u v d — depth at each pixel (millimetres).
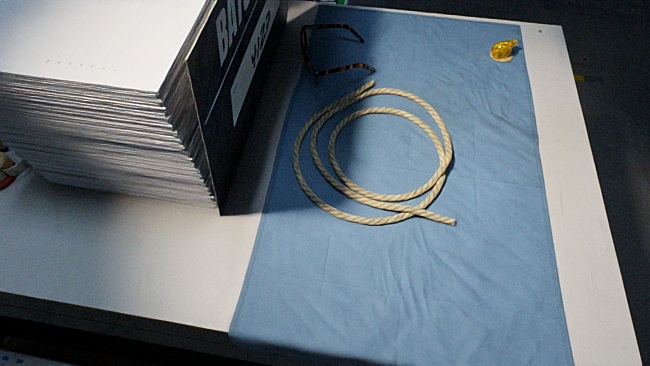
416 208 587
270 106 723
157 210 611
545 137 682
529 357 498
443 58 787
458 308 530
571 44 2104
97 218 605
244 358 1120
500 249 574
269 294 541
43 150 540
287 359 1118
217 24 379
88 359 1175
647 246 1501
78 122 458
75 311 1191
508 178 638
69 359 1175
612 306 532
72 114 447
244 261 567
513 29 832
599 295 539
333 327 518
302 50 738
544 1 2301
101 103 417
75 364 1094
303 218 602
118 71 399
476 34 824
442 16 857
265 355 1124
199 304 536
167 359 1302
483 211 607
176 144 463
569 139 680
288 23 847
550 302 534
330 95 735
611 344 507
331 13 863
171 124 430
